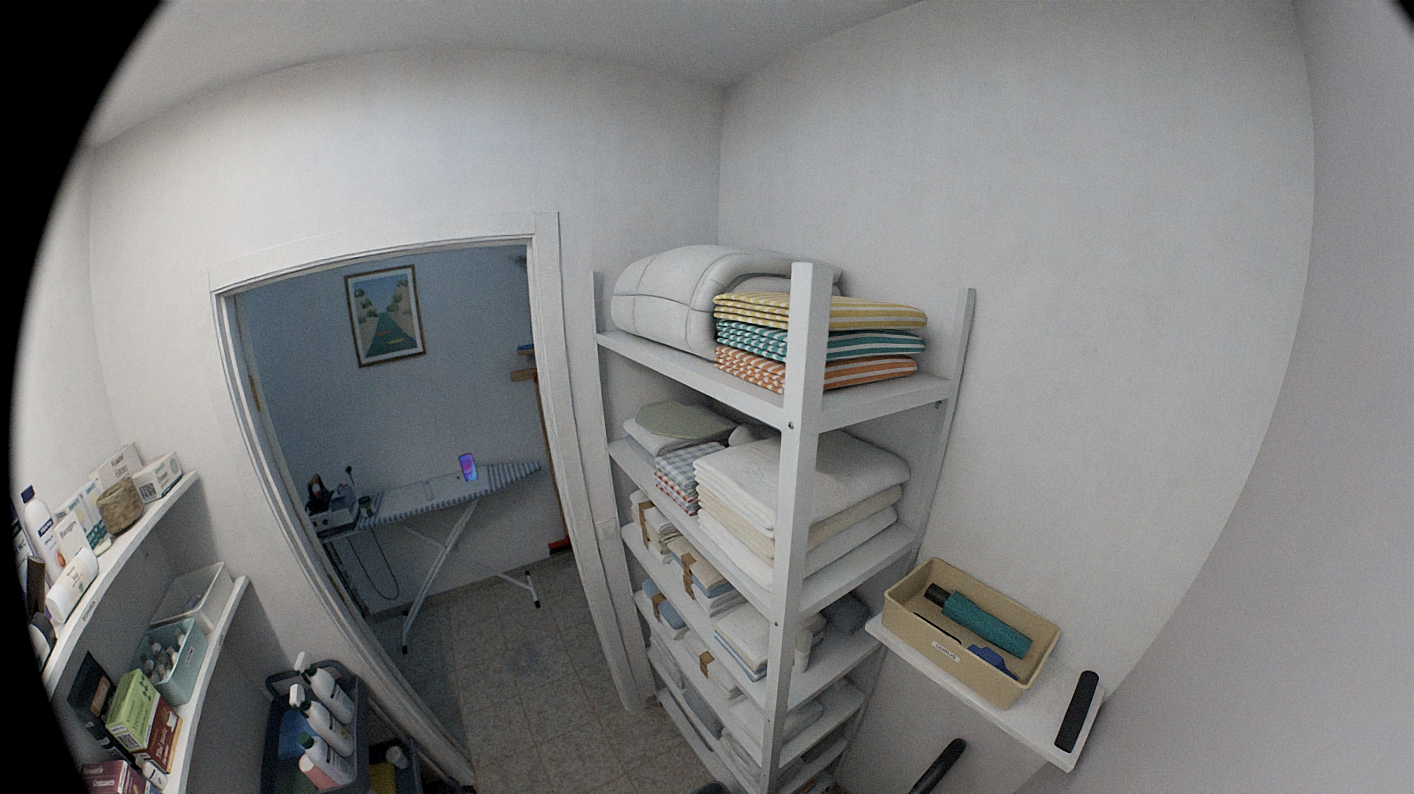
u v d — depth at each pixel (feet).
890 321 1.900
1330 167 0.428
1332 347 0.568
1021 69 1.410
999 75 1.510
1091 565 1.885
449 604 6.982
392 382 5.288
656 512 3.758
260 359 4.352
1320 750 0.210
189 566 1.244
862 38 1.989
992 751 2.615
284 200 1.314
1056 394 1.880
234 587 1.540
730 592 3.281
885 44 1.897
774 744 2.583
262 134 0.934
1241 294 1.042
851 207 2.559
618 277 3.390
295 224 1.456
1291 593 0.545
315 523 4.147
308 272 1.710
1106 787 1.027
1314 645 0.369
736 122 3.179
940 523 2.665
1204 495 1.357
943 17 1.552
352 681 2.533
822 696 3.642
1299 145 0.568
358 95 1.349
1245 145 0.779
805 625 2.940
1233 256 1.021
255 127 0.859
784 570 1.828
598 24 1.857
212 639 1.079
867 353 1.902
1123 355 1.559
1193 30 0.674
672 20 1.940
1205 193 1.021
